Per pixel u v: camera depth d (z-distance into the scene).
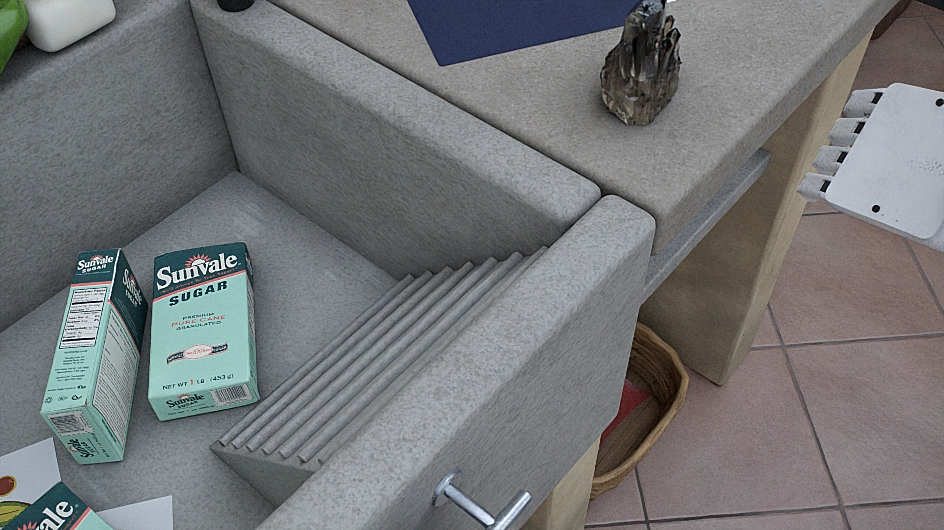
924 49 2.145
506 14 0.837
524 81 0.778
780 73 0.778
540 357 0.625
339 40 0.832
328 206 0.941
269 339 0.895
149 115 0.912
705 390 1.570
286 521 0.531
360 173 0.850
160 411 0.822
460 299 0.749
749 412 1.542
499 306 0.627
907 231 0.499
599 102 0.759
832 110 1.134
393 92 0.772
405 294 0.855
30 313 0.921
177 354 0.831
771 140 1.168
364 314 0.874
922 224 0.493
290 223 0.992
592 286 0.642
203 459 0.814
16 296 0.898
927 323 1.651
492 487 0.690
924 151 0.507
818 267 1.738
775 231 1.263
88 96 0.846
